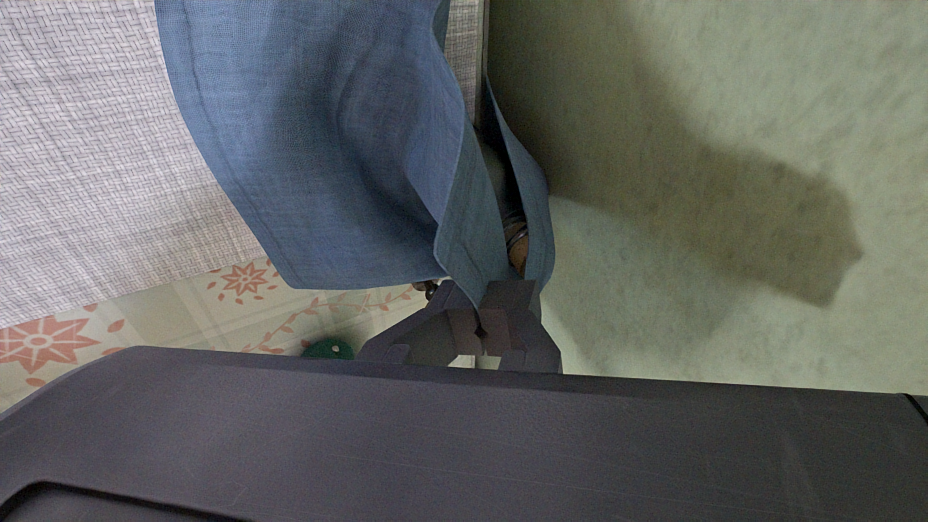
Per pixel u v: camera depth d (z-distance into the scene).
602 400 0.081
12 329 0.193
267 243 0.210
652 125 0.172
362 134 0.211
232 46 0.164
